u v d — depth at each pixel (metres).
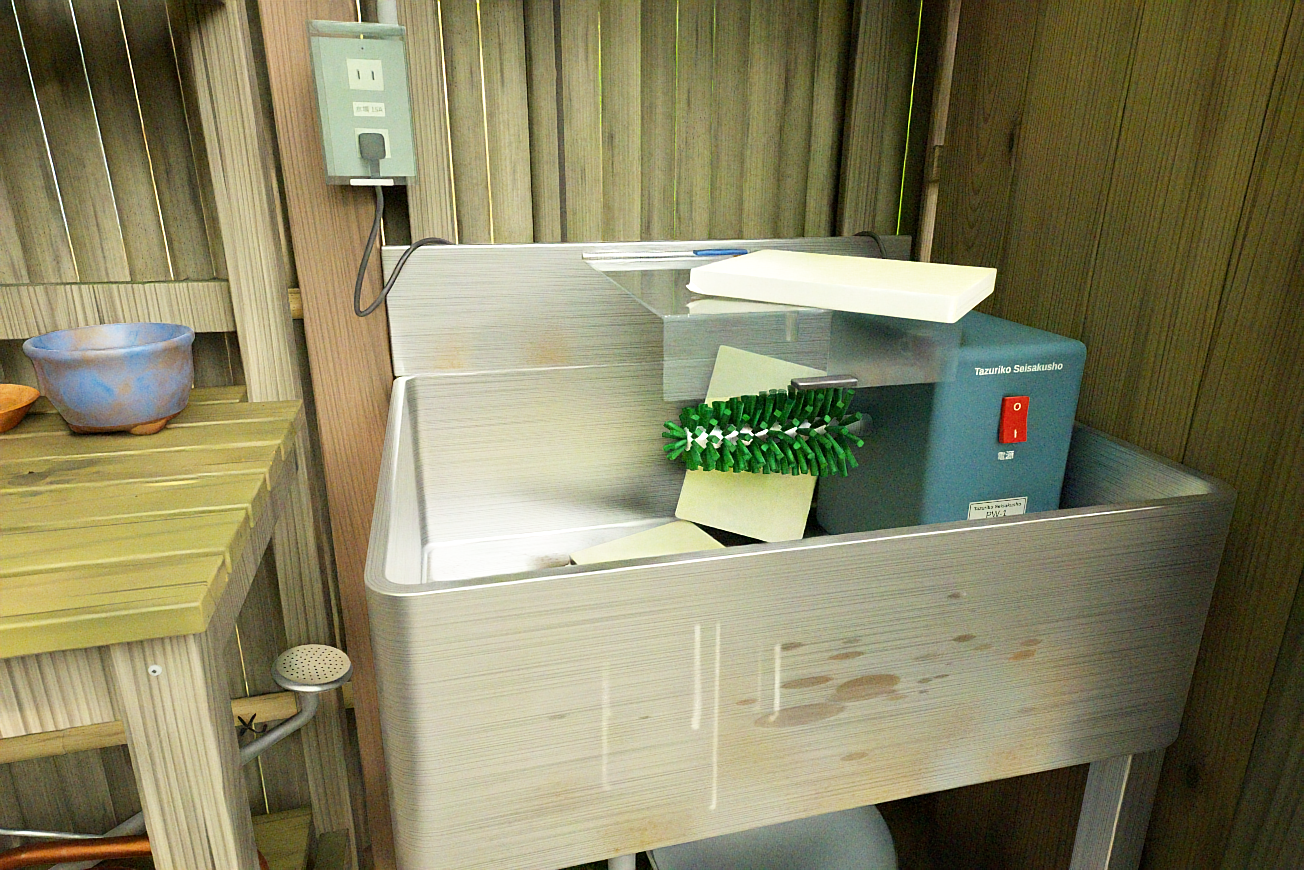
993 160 0.876
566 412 0.963
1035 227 0.823
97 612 0.442
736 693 0.541
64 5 0.807
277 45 0.789
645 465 1.011
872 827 1.018
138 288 0.796
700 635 0.519
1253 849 0.616
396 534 0.594
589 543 0.982
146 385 0.687
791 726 0.562
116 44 0.825
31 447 0.682
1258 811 0.609
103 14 0.812
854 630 0.550
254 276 0.804
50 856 0.613
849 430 0.803
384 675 0.484
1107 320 0.745
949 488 0.732
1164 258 0.683
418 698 0.483
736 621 0.523
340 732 0.983
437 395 0.919
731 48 0.969
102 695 0.481
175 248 0.891
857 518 0.860
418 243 0.859
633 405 0.982
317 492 1.012
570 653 0.499
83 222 0.860
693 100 0.977
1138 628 0.617
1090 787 0.724
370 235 0.811
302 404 0.813
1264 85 0.596
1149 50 0.685
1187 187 0.659
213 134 0.759
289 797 1.133
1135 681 0.634
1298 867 0.585
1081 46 0.752
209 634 0.506
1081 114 0.757
